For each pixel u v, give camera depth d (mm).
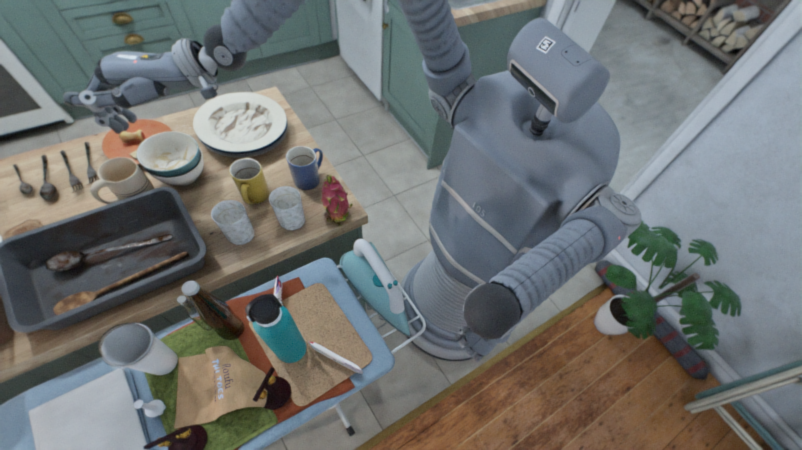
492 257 1144
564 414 1759
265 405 789
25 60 1854
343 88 2661
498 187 955
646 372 1912
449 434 1653
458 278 1306
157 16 2009
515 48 744
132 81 716
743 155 1415
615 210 813
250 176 1000
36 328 724
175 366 807
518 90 888
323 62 2771
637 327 1589
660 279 1960
